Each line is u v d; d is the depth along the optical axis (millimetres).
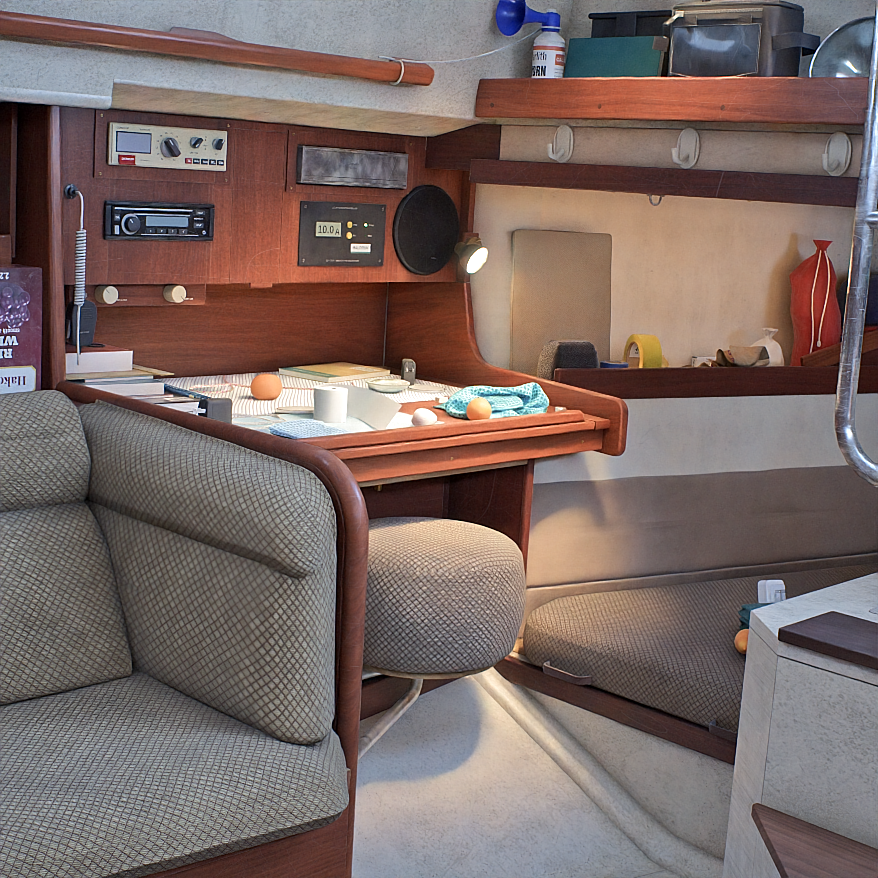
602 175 2882
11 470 2194
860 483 3502
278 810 1852
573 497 3091
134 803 1769
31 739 1924
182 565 2147
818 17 2719
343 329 3530
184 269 2841
